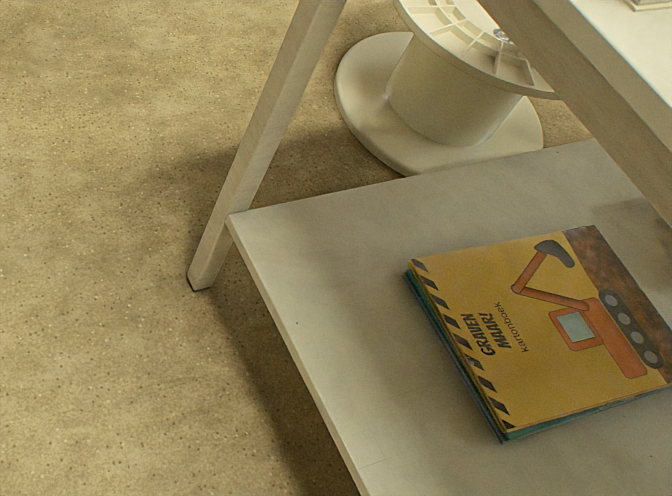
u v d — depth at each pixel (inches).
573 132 58.59
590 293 37.49
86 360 40.20
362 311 35.66
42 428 37.67
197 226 46.69
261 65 56.44
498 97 50.19
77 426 38.05
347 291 36.16
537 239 38.95
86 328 41.29
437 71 50.58
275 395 41.04
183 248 45.54
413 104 53.24
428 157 52.86
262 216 37.87
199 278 42.50
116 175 47.84
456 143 53.79
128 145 49.47
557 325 35.95
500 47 46.46
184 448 38.41
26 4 55.57
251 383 41.20
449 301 35.59
